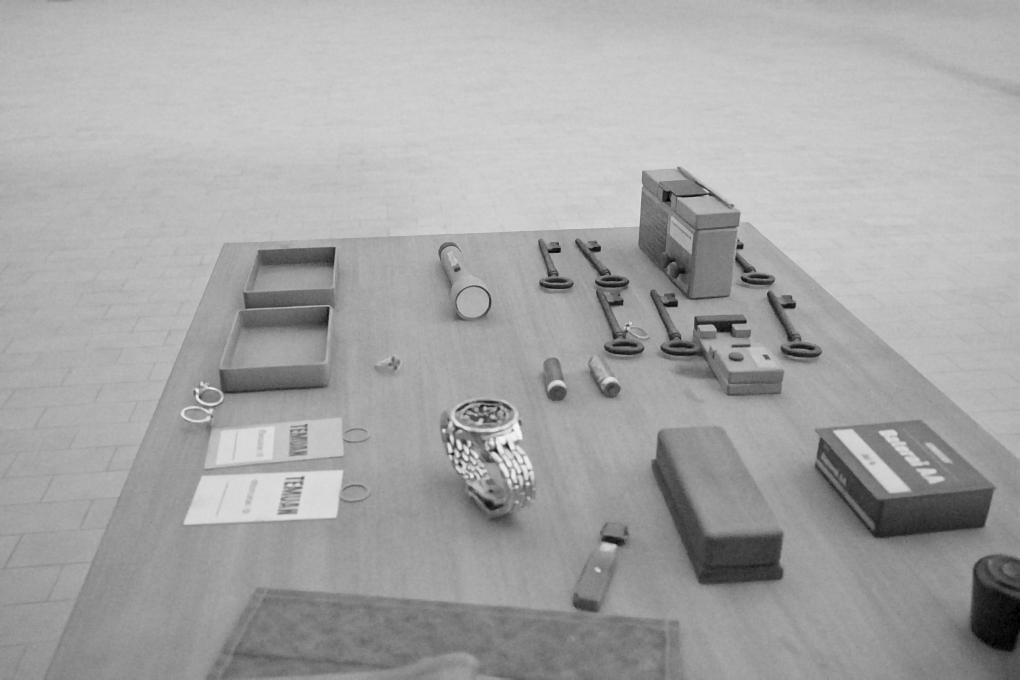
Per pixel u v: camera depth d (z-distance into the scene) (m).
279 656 0.492
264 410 0.733
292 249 1.000
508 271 1.001
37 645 1.579
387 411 0.732
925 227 3.558
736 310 0.910
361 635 0.506
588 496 0.630
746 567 0.552
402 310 0.908
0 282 3.034
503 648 0.497
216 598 0.538
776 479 0.649
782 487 0.640
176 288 2.993
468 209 3.743
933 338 2.674
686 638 0.510
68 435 2.186
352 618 0.518
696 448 0.620
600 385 0.757
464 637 0.505
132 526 0.599
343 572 0.559
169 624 0.519
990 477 0.652
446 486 0.640
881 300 2.922
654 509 0.617
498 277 0.986
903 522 0.587
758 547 0.544
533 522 0.604
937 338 2.674
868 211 3.734
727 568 0.551
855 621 0.523
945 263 3.214
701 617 0.525
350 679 0.476
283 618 0.517
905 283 3.049
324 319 0.867
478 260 1.031
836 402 0.747
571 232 1.116
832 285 3.032
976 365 2.522
